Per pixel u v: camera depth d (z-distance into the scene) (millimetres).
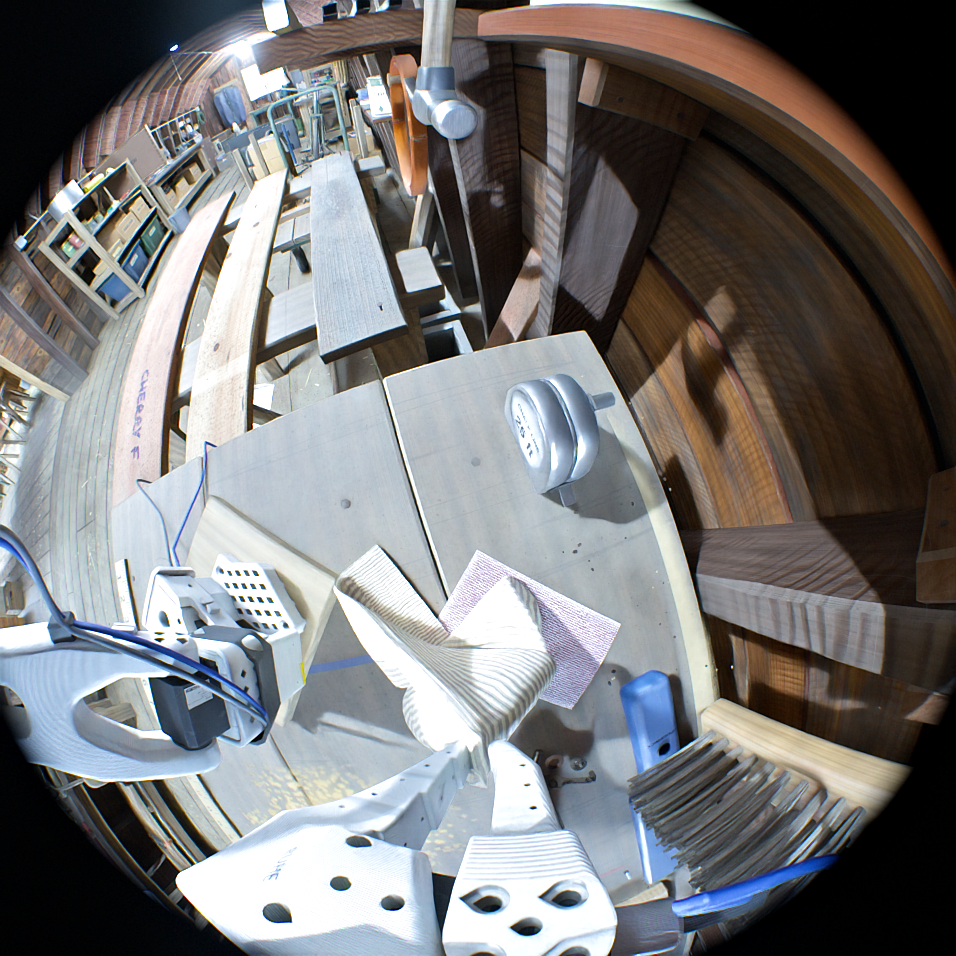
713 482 345
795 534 178
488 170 413
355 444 236
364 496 227
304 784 163
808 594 102
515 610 189
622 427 249
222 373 380
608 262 292
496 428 243
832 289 88
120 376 1174
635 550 225
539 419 174
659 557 224
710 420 314
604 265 297
